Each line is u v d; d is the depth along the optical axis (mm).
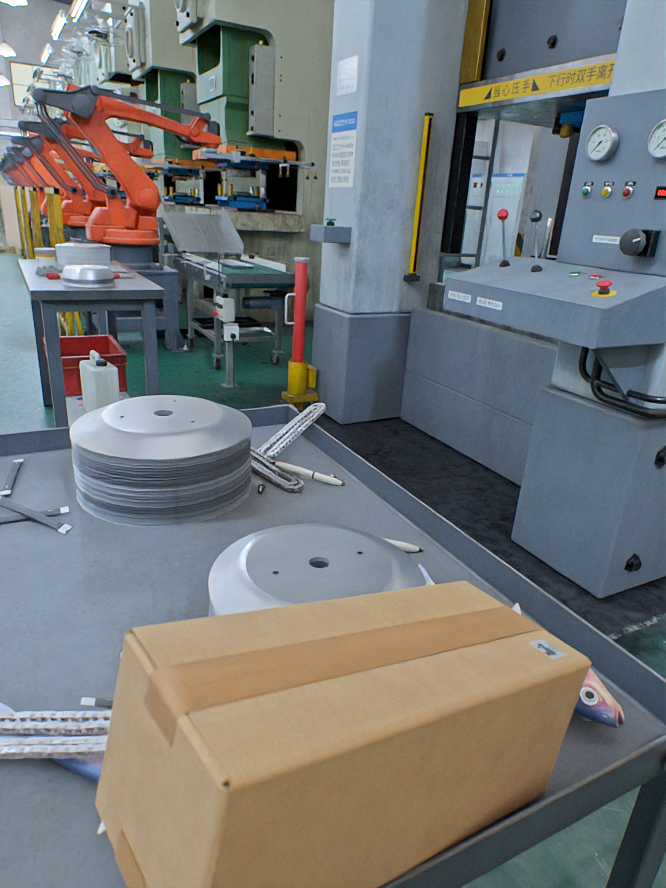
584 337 1524
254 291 6083
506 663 343
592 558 1982
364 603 374
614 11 2350
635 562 1963
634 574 2026
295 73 5526
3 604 548
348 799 258
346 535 555
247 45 5422
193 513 702
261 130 5569
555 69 2457
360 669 301
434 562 655
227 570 502
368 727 260
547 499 2123
